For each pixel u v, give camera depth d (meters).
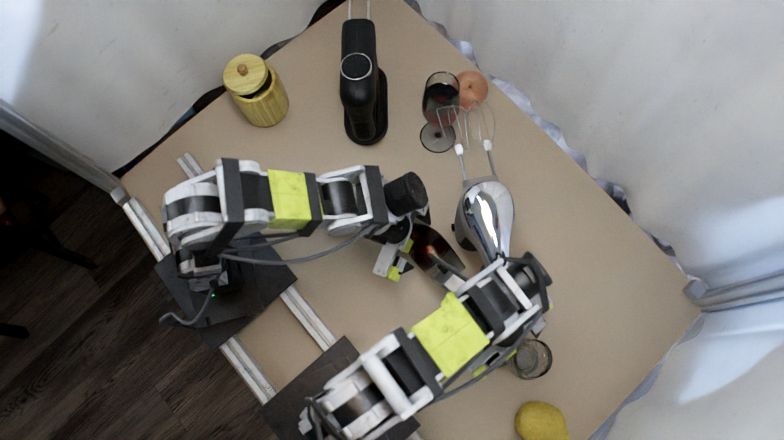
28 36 0.666
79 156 0.872
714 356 0.746
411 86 1.070
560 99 0.949
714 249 0.825
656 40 0.650
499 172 1.013
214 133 1.056
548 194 0.997
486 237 0.760
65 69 0.755
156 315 1.805
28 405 1.721
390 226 0.809
